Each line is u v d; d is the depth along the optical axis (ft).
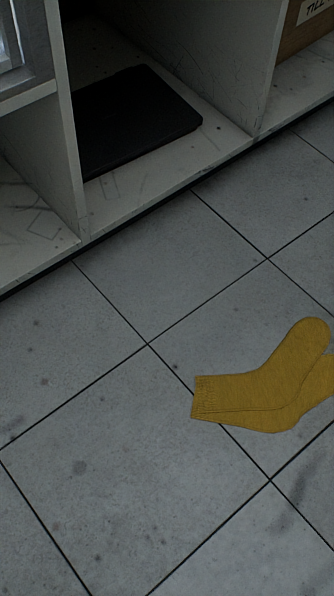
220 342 3.193
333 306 3.358
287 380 3.069
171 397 3.003
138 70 3.787
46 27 2.047
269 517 2.701
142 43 3.975
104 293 3.338
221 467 2.818
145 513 2.686
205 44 3.465
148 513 2.687
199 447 2.866
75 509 2.682
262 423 2.939
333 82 3.921
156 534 2.639
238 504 2.727
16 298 3.292
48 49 2.116
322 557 2.618
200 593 2.516
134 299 3.325
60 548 2.593
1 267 2.973
